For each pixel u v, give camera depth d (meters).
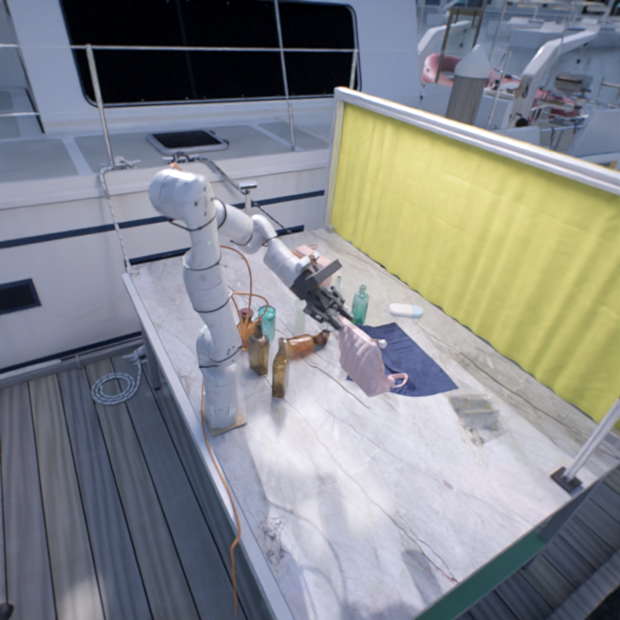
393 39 4.223
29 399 2.288
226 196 2.749
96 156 2.640
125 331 2.901
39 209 2.242
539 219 1.362
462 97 3.049
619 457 1.256
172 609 1.541
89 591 1.572
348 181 2.166
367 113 1.918
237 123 3.540
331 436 1.257
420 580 0.953
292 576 0.945
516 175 1.391
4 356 2.572
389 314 1.775
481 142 1.414
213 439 1.224
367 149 1.984
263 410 1.322
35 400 2.277
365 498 1.105
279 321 1.693
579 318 1.322
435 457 1.219
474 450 1.247
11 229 2.226
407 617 0.894
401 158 1.810
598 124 4.495
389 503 1.098
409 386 1.429
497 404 1.400
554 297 1.388
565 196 1.274
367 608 0.903
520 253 1.448
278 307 1.769
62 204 2.284
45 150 2.675
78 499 1.852
